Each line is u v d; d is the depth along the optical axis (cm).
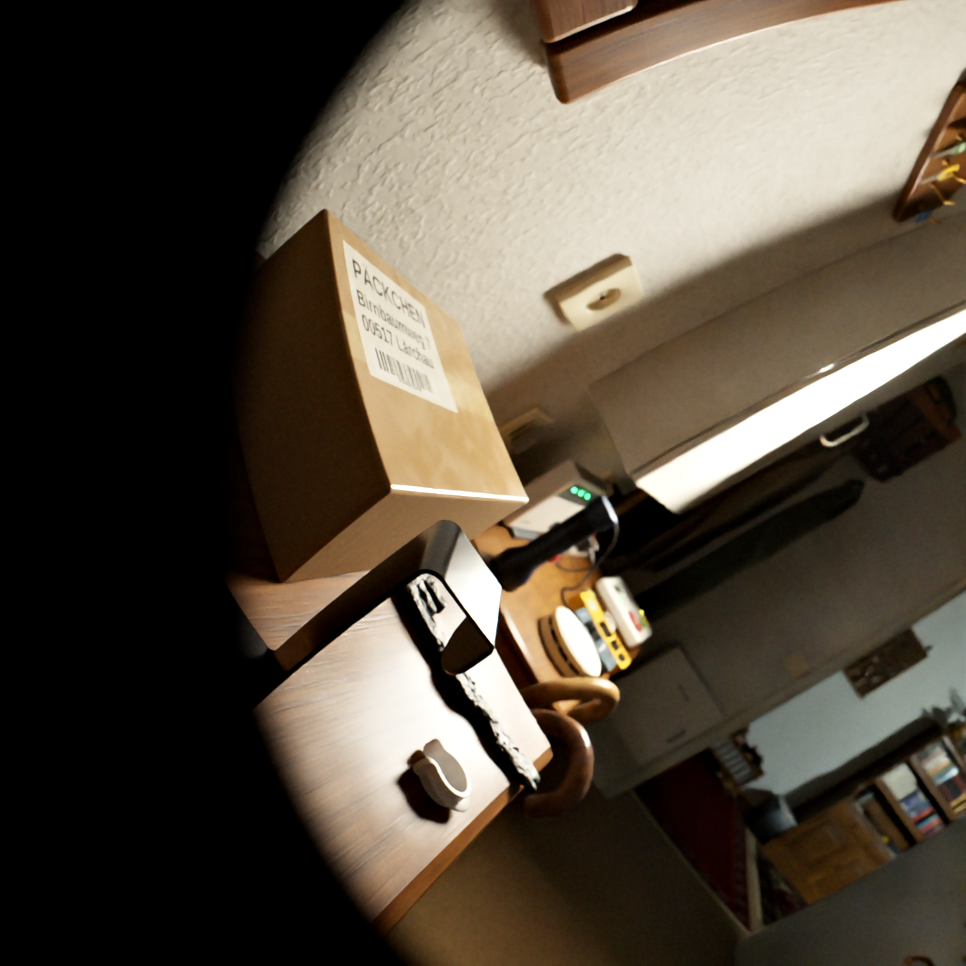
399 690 21.1
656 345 76.8
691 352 78.7
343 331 16.2
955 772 469.3
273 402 14.8
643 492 138.4
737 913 266.7
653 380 77.0
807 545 260.5
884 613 265.4
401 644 23.4
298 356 15.3
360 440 16.5
